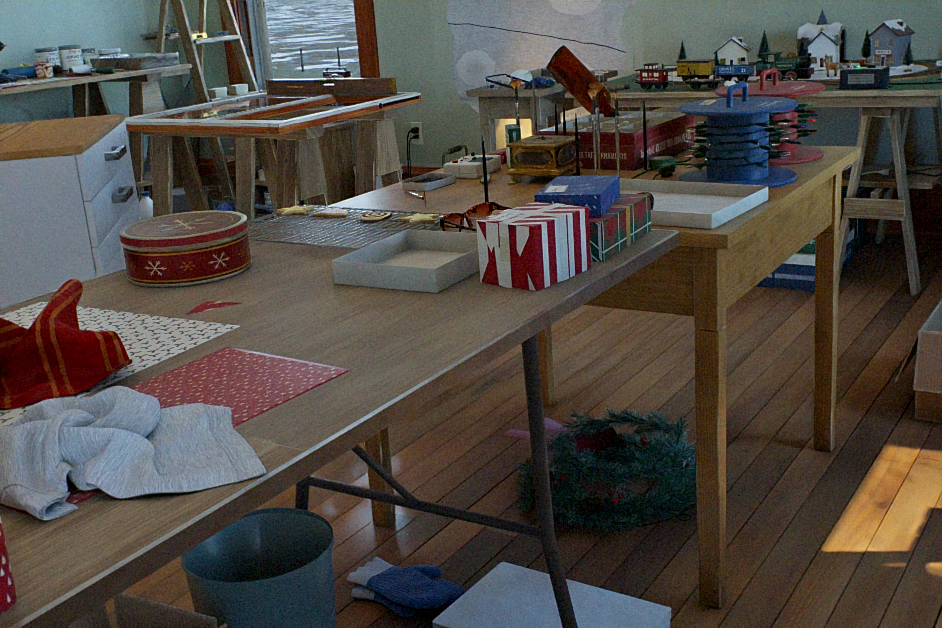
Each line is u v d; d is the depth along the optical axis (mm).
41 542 917
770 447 2738
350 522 2514
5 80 5090
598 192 1652
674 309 1965
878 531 2316
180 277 1669
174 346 1394
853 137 4622
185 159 4191
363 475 2745
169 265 1664
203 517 937
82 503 981
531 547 2349
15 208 2991
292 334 1408
